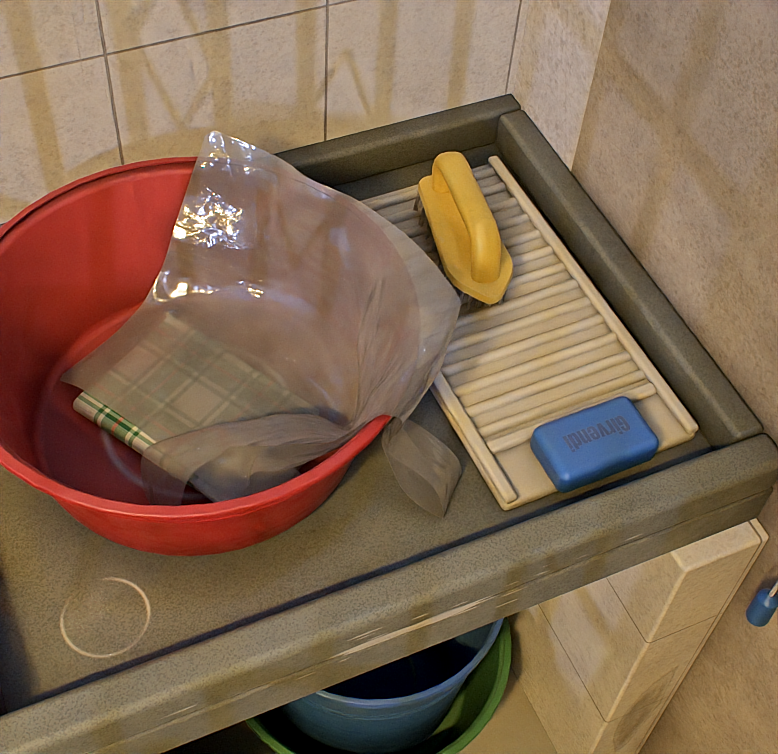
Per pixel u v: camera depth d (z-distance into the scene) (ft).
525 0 3.866
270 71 3.653
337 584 3.159
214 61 3.538
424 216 3.907
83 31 3.279
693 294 3.506
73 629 3.043
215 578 3.150
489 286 3.587
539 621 4.634
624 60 3.472
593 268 3.807
